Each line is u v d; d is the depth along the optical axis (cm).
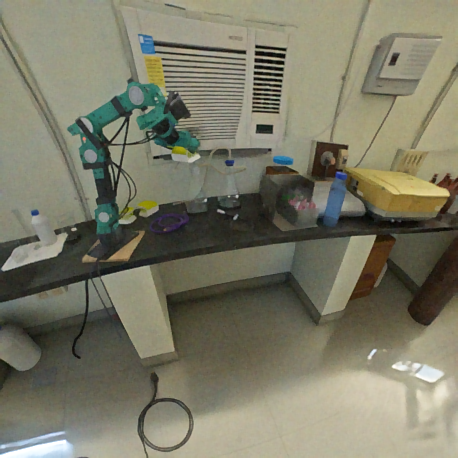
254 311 175.4
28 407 118.5
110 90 76.2
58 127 79.2
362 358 149.0
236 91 81.4
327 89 95.7
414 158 131.3
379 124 114.6
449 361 144.9
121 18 65.7
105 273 85.0
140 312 109.6
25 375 132.6
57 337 155.2
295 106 98.7
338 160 120.3
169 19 62.7
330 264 137.3
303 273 171.6
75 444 107.7
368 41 87.7
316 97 97.3
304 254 163.7
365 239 117.5
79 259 87.8
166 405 127.6
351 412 124.6
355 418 122.0
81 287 142.3
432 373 138.8
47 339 153.6
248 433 118.5
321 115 104.5
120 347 152.1
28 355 131.5
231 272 175.0
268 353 151.8
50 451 103.6
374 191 104.9
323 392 133.7
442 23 92.2
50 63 68.5
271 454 110.9
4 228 98.3
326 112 103.8
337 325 167.8
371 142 118.6
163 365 144.5
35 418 114.6
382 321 171.0
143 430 116.8
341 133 114.3
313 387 136.0
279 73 81.8
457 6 90.1
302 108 100.0
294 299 184.4
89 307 156.4
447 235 149.0
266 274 187.0
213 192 125.9
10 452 101.8
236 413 125.8
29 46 65.8
